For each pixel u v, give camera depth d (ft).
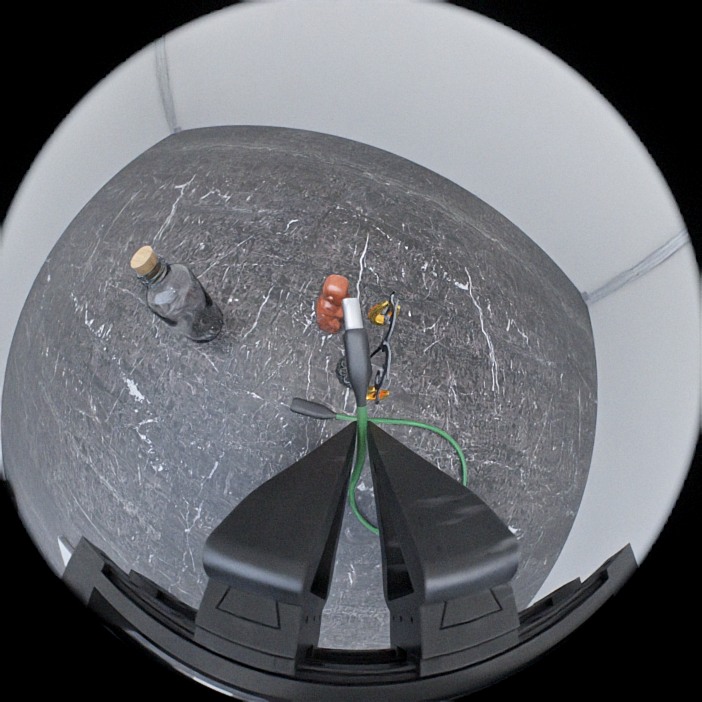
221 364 0.542
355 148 0.987
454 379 0.643
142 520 0.347
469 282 0.776
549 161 0.529
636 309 0.534
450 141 0.801
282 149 0.887
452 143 0.807
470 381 0.652
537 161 0.587
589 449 0.697
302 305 0.627
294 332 0.601
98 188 0.635
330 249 0.701
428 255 0.774
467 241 0.860
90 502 0.282
